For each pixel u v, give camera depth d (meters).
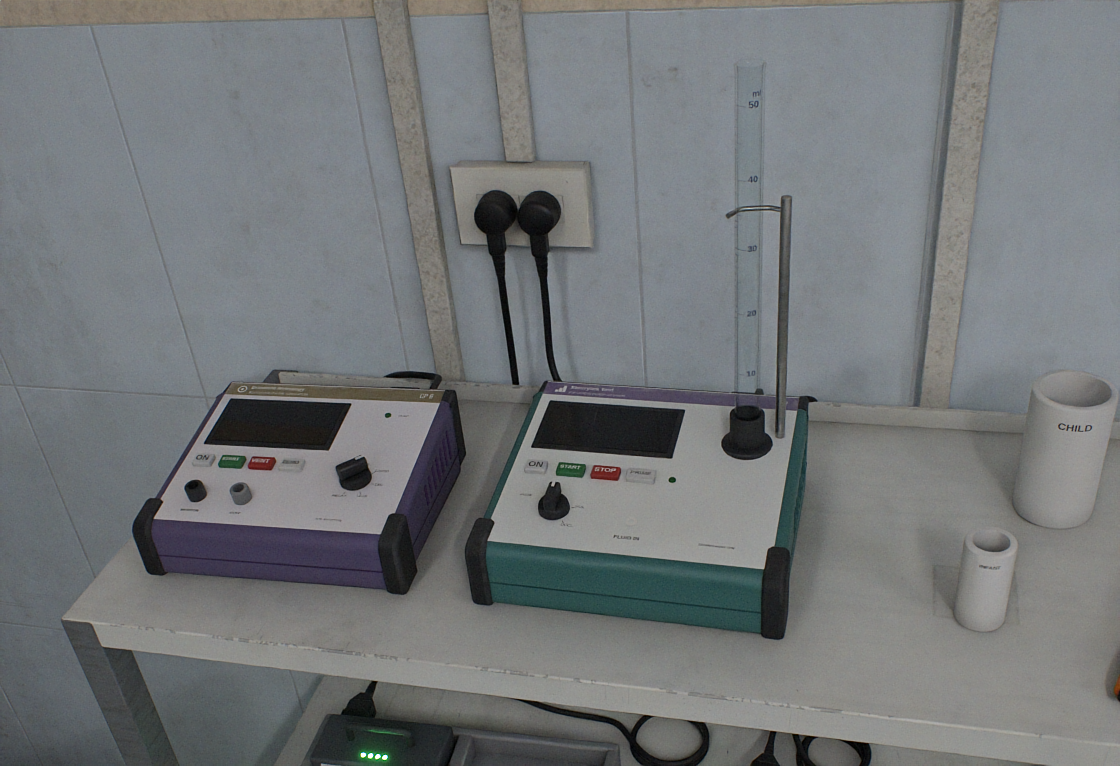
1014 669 0.799
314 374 1.181
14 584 1.583
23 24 1.084
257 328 1.224
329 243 1.141
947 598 0.862
